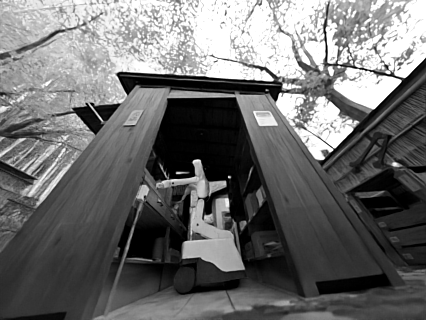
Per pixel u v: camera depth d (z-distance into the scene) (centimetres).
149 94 182.9
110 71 390.6
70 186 90.9
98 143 118.5
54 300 56.6
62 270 62.9
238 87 200.5
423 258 122.1
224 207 445.3
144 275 114.4
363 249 71.5
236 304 65.7
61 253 67.1
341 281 69.2
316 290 60.3
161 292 131.6
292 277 70.8
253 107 167.0
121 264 80.4
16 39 363.2
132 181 94.0
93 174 97.6
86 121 179.0
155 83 207.2
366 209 167.5
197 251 122.2
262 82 192.2
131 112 152.5
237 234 229.5
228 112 234.1
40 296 57.3
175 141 302.4
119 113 149.7
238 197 267.7
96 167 101.7
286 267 82.6
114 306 79.5
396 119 188.7
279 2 297.2
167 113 247.2
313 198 89.8
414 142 173.1
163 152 295.1
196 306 69.5
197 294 102.1
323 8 293.8
